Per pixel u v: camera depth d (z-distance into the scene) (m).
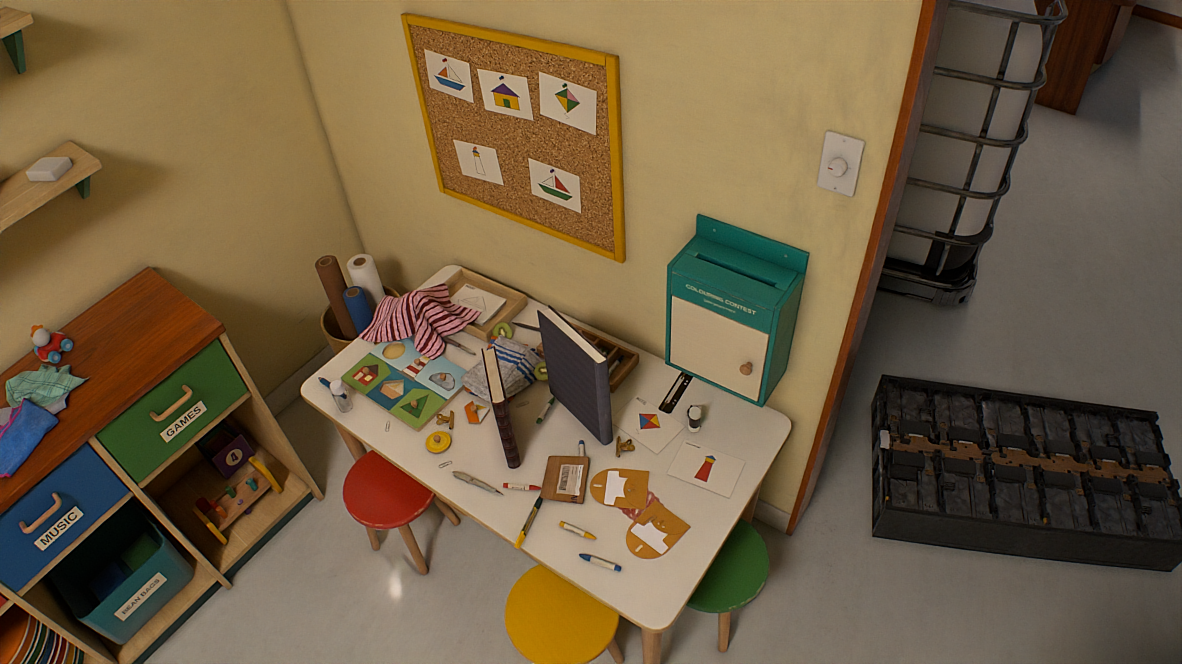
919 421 2.064
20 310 1.503
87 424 1.359
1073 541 1.737
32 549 1.304
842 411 2.282
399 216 2.186
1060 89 3.698
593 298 1.839
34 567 1.318
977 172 2.233
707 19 1.158
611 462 1.568
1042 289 2.657
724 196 1.376
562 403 1.695
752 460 1.550
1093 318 2.519
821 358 1.483
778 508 1.925
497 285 1.990
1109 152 3.424
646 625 1.285
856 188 1.188
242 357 2.184
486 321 1.912
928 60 1.019
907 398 2.132
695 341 1.492
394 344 1.873
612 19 1.272
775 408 1.673
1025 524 1.752
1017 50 1.928
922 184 2.315
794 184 1.261
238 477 2.088
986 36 1.946
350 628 1.810
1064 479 1.851
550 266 1.866
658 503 1.482
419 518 2.068
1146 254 2.785
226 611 1.842
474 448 1.614
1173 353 2.351
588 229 1.663
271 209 2.084
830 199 1.234
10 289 1.465
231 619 1.824
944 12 1.010
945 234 2.423
